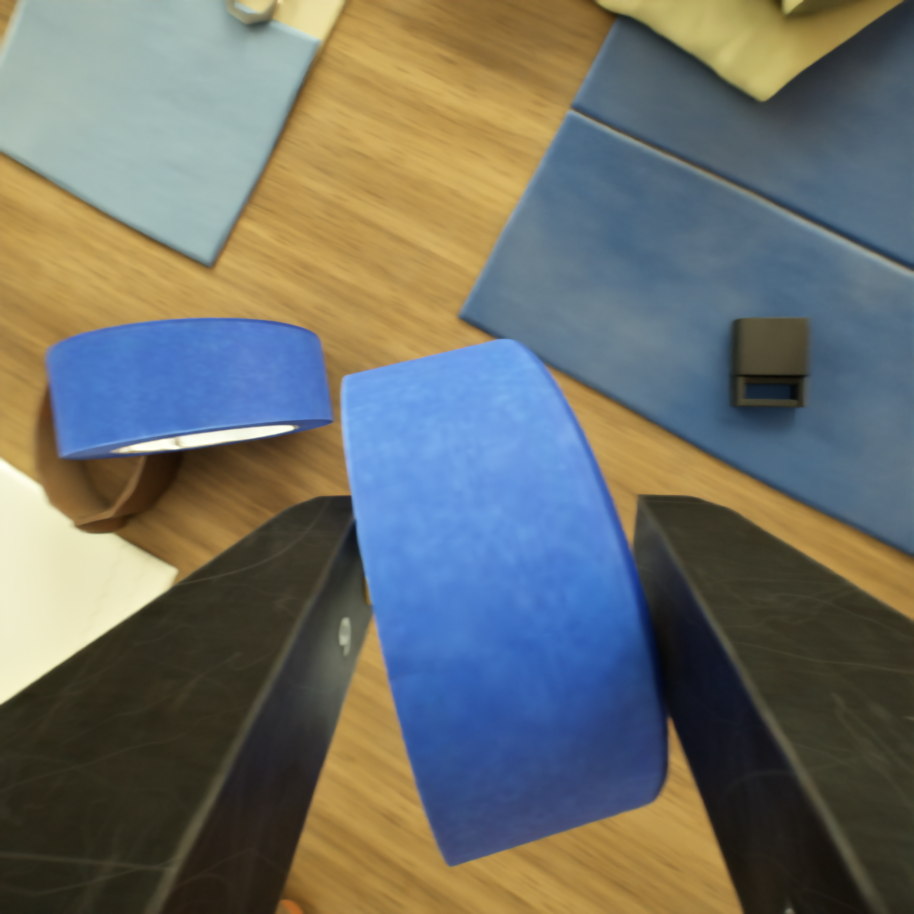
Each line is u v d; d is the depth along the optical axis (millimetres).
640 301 267
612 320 269
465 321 280
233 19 293
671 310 265
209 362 186
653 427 268
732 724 56
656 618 82
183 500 302
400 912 287
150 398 179
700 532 80
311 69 290
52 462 288
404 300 284
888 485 252
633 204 267
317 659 70
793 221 257
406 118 283
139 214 303
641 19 258
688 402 264
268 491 295
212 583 74
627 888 271
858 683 52
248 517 297
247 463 297
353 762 290
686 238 263
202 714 53
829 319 255
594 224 269
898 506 252
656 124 265
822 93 255
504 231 275
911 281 250
